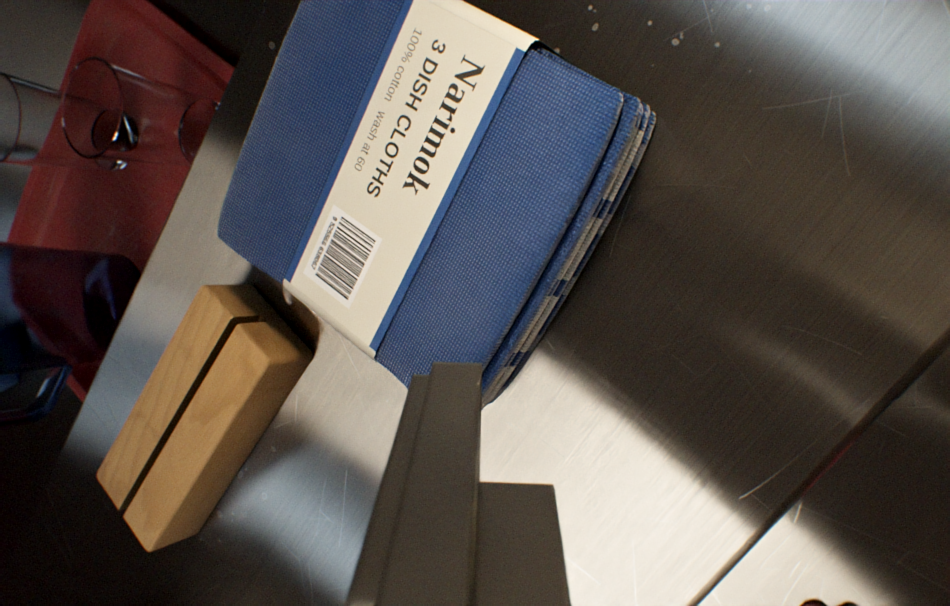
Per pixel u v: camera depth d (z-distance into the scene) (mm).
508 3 317
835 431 261
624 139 257
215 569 425
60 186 721
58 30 718
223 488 412
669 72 284
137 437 402
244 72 396
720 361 279
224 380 366
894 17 247
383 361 308
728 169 275
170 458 389
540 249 264
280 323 384
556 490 316
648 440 294
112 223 685
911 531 378
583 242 280
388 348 306
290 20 379
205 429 375
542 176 263
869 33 250
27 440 777
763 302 271
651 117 281
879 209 251
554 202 260
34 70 740
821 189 260
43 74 733
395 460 55
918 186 245
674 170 285
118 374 462
